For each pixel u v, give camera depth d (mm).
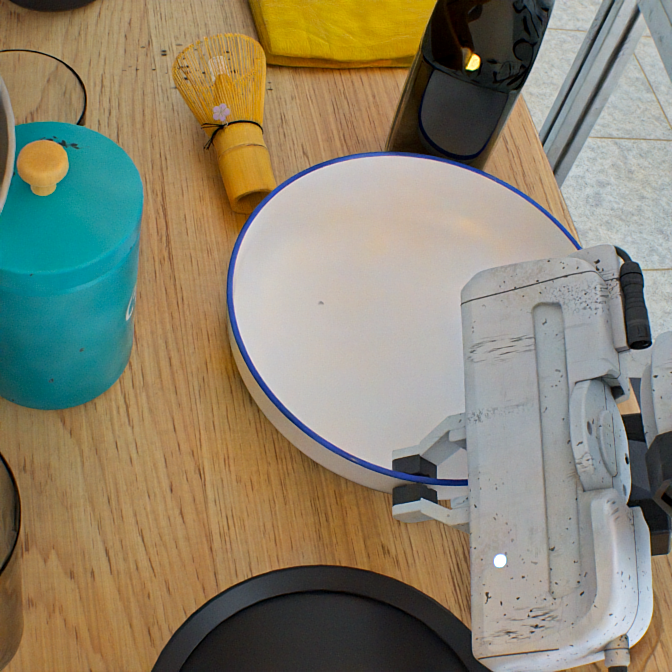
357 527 553
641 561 451
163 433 561
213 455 560
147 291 608
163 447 556
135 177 486
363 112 721
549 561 451
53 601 498
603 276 503
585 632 420
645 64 2272
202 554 528
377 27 752
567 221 703
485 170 713
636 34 1040
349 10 759
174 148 670
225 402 578
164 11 741
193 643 484
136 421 561
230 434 568
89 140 491
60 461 540
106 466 544
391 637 506
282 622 500
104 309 496
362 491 565
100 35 716
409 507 510
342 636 502
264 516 546
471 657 505
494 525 470
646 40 2325
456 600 541
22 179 468
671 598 563
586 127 1161
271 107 707
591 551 432
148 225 633
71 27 715
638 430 520
